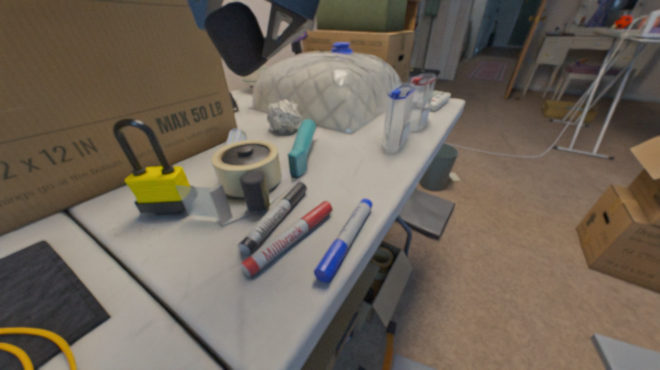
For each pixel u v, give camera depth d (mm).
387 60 1028
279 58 1162
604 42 3042
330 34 1100
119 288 249
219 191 301
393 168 448
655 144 1014
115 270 267
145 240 301
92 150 350
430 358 833
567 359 841
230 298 240
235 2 190
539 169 1882
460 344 870
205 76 452
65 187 339
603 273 1119
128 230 315
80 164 344
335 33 1086
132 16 346
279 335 213
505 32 9707
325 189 392
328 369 686
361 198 374
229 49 194
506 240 1277
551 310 976
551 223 1387
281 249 277
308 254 286
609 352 271
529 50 3759
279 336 212
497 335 896
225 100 501
